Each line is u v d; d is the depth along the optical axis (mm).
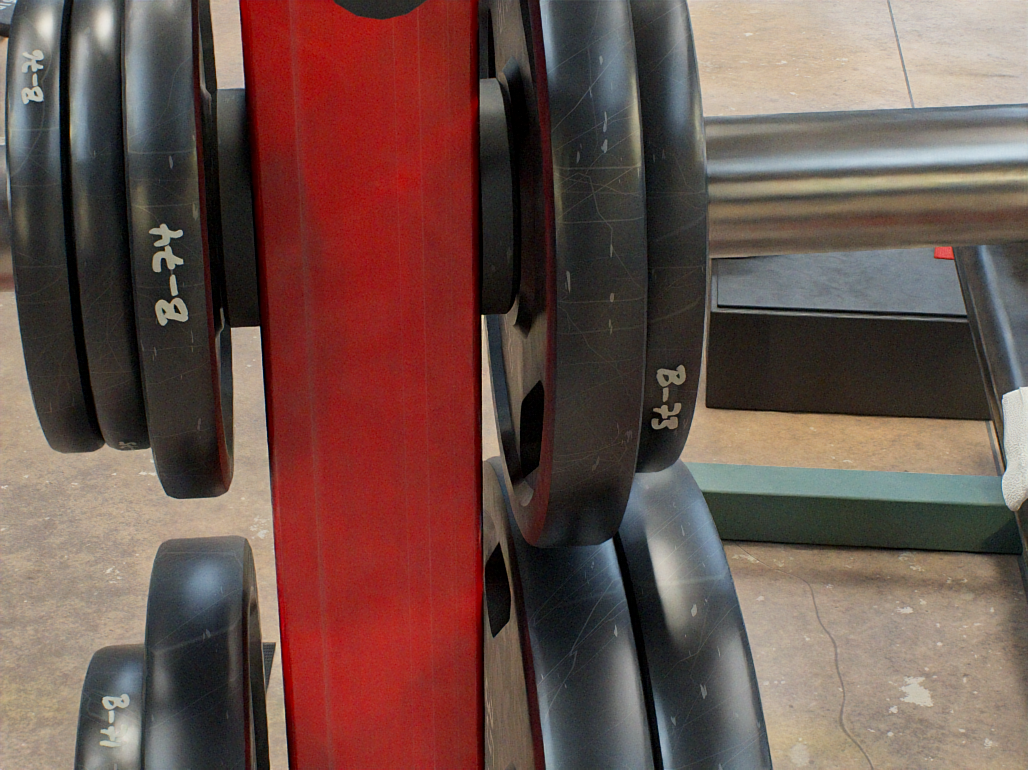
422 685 753
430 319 683
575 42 591
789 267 3032
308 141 648
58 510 2733
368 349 685
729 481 2649
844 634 2476
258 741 972
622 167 587
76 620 2503
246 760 717
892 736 2298
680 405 647
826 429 2932
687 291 622
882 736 2298
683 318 626
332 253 668
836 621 2501
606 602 732
